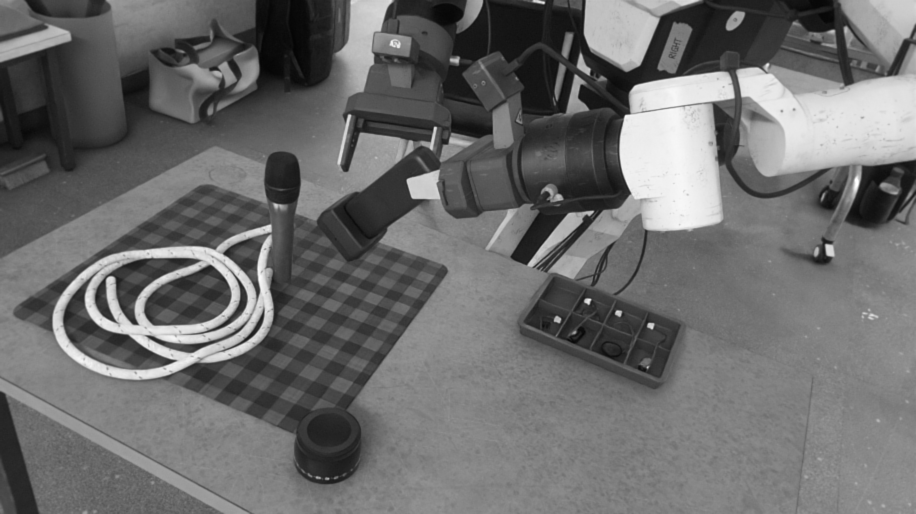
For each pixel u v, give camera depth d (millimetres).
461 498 782
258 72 3051
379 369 917
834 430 1983
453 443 839
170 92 2873
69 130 2419
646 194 618
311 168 2713
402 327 983
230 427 815
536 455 842
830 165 632
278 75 3328
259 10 3156
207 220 1118
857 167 2610
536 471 823
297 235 1118
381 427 844
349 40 3790
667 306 2328
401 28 866
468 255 1139
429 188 743
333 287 1031
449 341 976
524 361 964
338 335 954
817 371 2171
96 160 2560
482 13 1802
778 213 2918
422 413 869
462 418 871
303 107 3105
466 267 1113
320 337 947
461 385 914
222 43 3016
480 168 679
